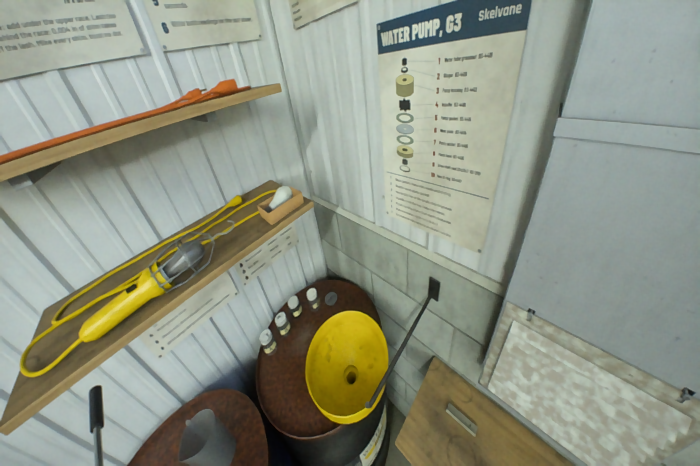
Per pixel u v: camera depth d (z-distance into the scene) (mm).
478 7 366
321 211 1105
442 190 561
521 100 380
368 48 557
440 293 721
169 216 686
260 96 548
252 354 1062
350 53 607
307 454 780
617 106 246
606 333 344
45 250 499
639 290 293
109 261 597
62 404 577
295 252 1121
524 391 494
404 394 1265
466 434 687
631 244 282
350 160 794
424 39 449
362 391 727
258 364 896
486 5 358
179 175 682
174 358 788
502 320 481
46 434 556
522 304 435
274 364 891
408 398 1249
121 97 544
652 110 227
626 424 357
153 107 596
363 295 1083
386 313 1037
